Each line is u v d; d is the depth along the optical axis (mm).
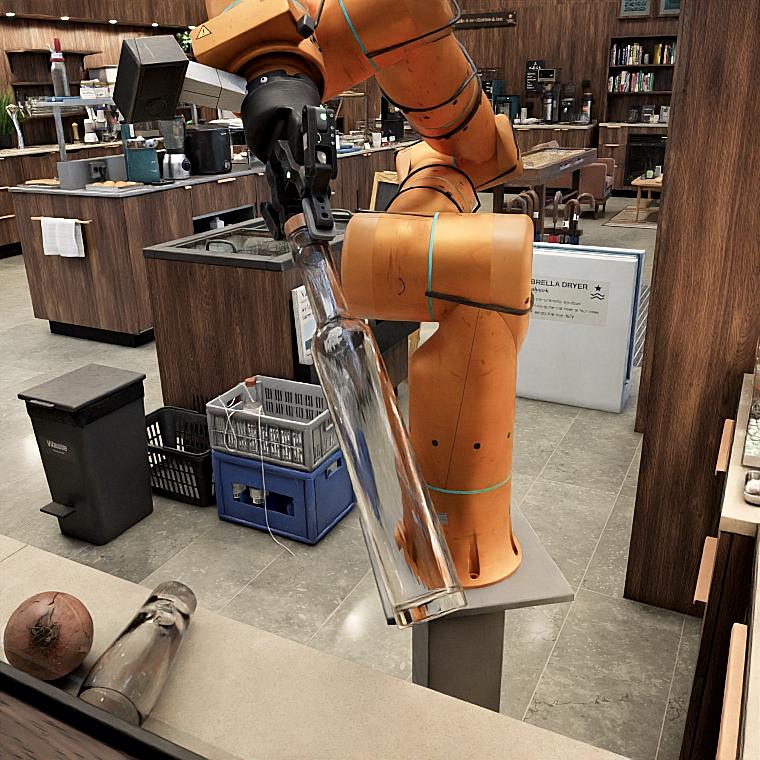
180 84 639
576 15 9602
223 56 661
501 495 878
